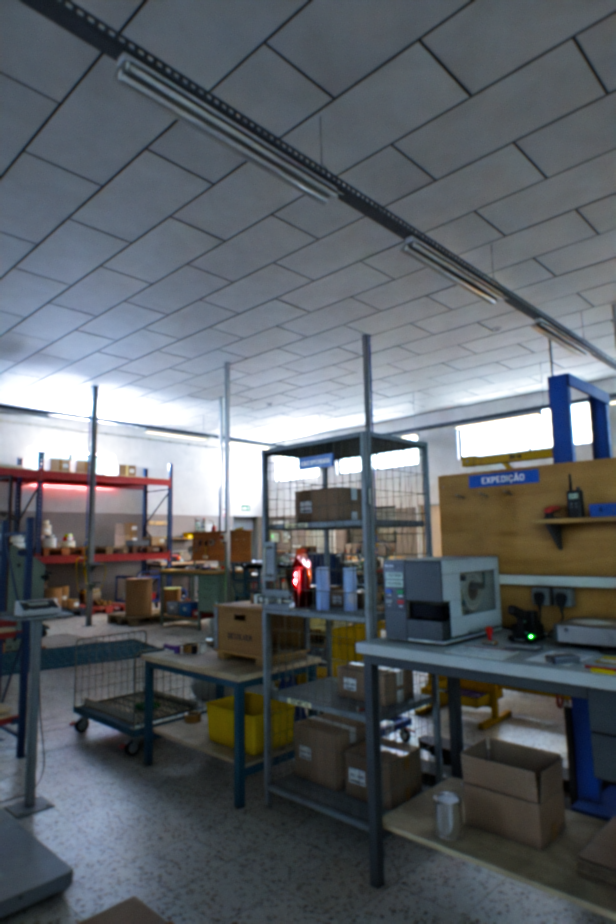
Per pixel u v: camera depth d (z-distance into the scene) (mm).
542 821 2061
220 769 3410
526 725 4099
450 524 2860
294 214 5000
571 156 4308
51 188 4570
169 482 12791
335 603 2920
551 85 3627
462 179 4556
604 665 1844
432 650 2150
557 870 1919
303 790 2814
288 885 2243
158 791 3123
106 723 3847
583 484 2444
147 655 3556
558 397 2731
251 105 3746
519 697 4822
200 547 10064
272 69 3464
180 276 6116
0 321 7230
